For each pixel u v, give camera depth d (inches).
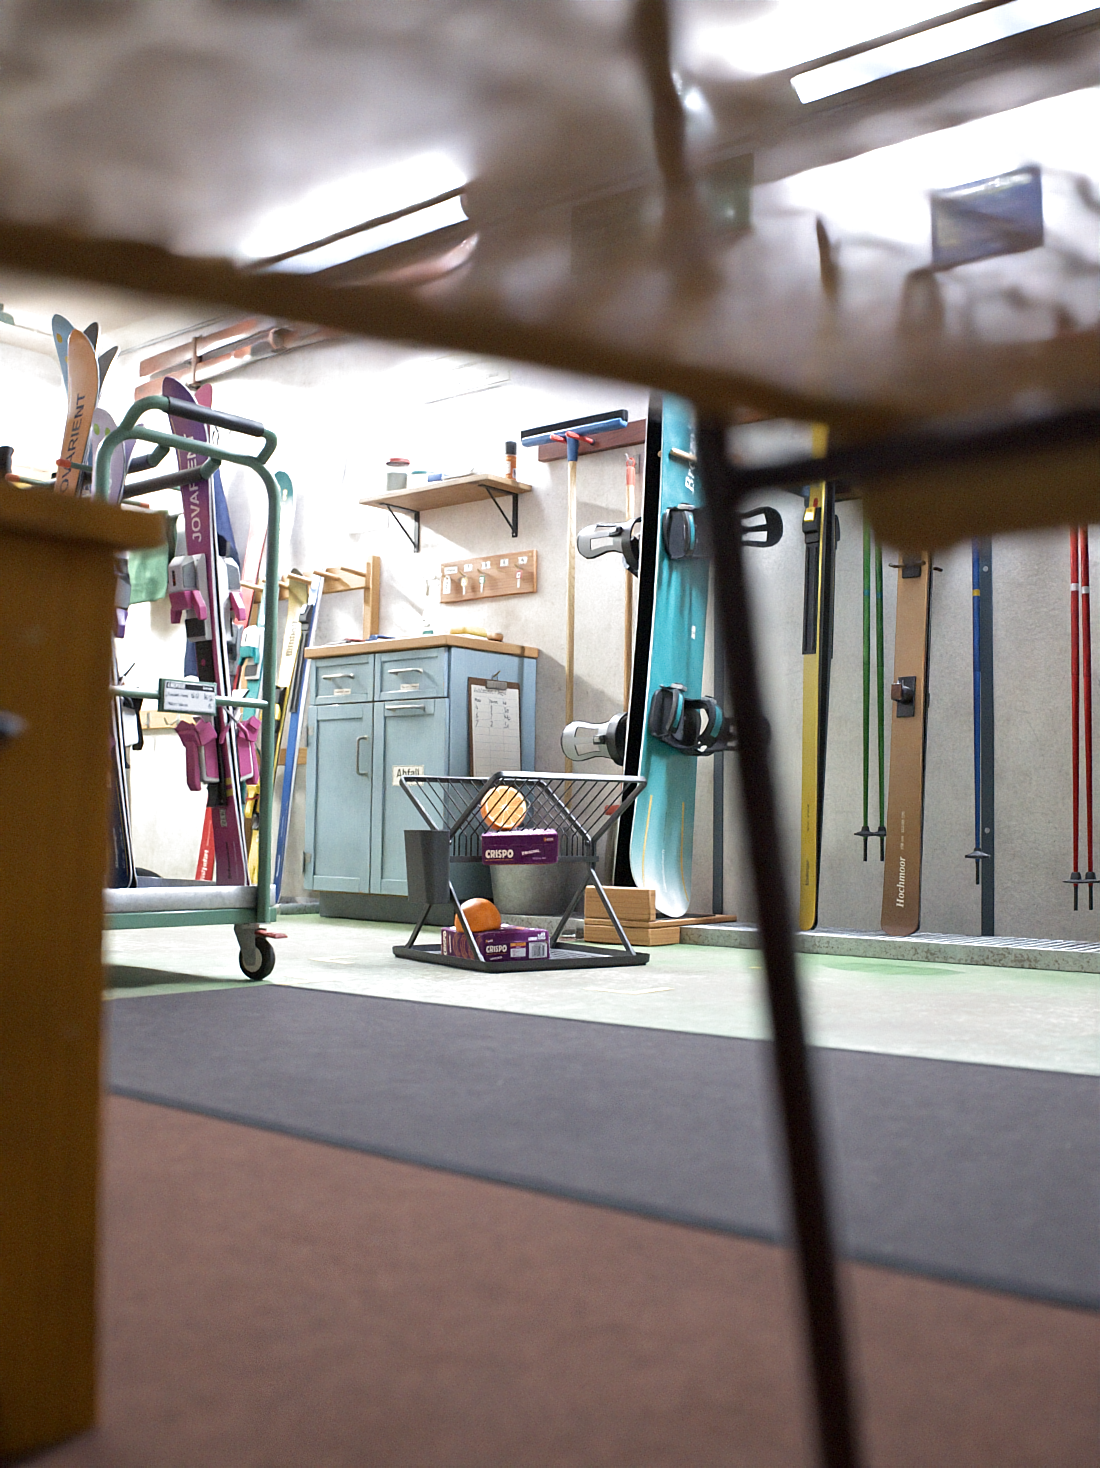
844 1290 19.21
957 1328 33.16
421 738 167.09
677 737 150.12
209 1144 51.40
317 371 207.04
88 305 10.30
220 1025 81.52
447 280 11.13
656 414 154.17
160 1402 28.23
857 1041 79.85
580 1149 51.70
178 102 160.05
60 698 26.92
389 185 9.06
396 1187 45.84
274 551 107.96
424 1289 35.71
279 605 209.28
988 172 9.38
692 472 17.88
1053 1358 31.18
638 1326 33.24
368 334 11.76
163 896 100.55
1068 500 17.45
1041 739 136.29
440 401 190.60
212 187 8.86
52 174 8.26
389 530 195.37
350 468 201.19
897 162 9.19
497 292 11.50
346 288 10.89
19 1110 25.98
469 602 185.05
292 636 201.27
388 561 195.13
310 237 9.80
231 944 136.83
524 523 179.83
